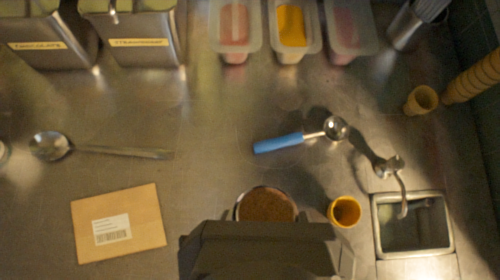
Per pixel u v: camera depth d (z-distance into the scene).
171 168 0.670
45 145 0.662
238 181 0.671
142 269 0.607
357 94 0.748
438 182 0.697
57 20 0.546
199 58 0.748
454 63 0.795
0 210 0.619
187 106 0.712
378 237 0.651
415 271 0.637
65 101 0.697
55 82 0.709
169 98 0.715
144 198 0.644
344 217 0.641
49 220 0.621
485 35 0.717
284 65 0.757
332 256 0.196
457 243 0.659
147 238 0.622
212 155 0.684
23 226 0.613
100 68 0.726
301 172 0.685
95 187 0.647
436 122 0.741
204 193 0.659
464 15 0.783
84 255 0.603
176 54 0.680
